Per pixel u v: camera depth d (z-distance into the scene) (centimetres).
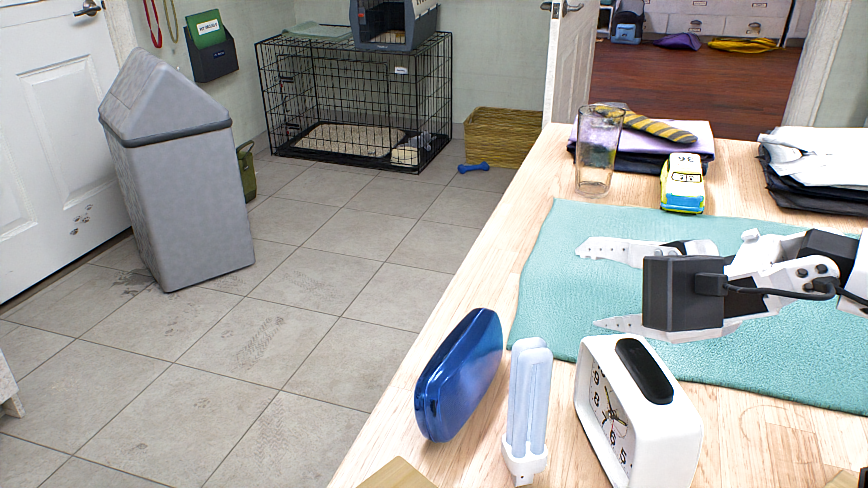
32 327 224.5
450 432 57.2
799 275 37.0
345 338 216.2
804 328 72.3
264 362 205.9
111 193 273.3
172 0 282.0
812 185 94.9
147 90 207.5
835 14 291.4
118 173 238.3
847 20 292.4
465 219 292.6
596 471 55.5
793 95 317.0
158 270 235.5
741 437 58.8
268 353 209.8
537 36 341.8
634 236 91.5
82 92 252.0
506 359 68.6
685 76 502.5
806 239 38.0
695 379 65.0
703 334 41.7
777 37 578.3
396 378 66.2
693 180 98.3
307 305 233.7
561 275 82.6
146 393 194.1
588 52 317.7
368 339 215.6
